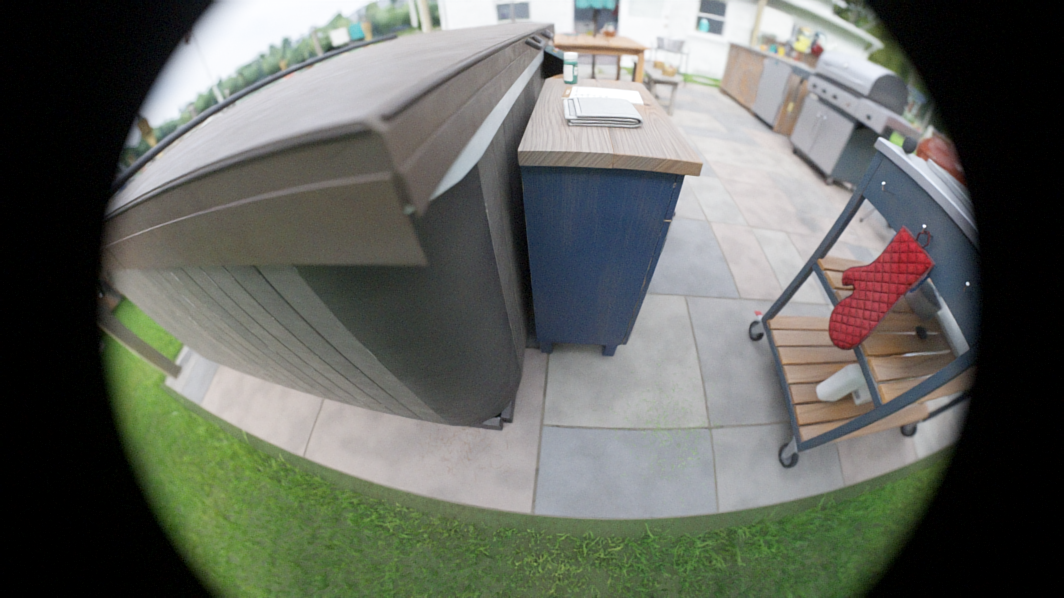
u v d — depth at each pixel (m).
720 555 0.619
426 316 0.440
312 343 0.492
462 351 0.557
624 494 0.783
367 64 0.394
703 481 0.778
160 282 0.400
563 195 0.560
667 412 0.937
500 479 0.832
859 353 0.510
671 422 0.913
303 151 0.162
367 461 0.855
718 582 0.573
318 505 0.731
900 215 0.379
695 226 1.542
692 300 1.225
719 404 0.933
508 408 0.911
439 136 0.224
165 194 0.181
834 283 0.623
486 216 0.468
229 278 0.341
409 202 0.200
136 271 0.379
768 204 1.704
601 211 0.581
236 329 0.523
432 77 0.217
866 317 0.469
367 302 0.370
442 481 0.826
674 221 1.570
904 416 0.617
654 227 0.595
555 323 0.923
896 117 1.033
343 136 0.153
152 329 1.223
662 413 0.936
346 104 0.181
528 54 0.595
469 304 0.497
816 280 1.266
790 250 1.414
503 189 0.569
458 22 4.421
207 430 0.806
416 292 0.398
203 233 0.228
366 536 0.689
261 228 0.220
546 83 0.818
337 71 0.417
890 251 0.396
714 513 0.711
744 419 0.887
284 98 0.309
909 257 0.345
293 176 0.179
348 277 0.328
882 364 0.458
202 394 0.962
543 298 0.828
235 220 0.212
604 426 0.925
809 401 0.741
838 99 1.493
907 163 0.329
